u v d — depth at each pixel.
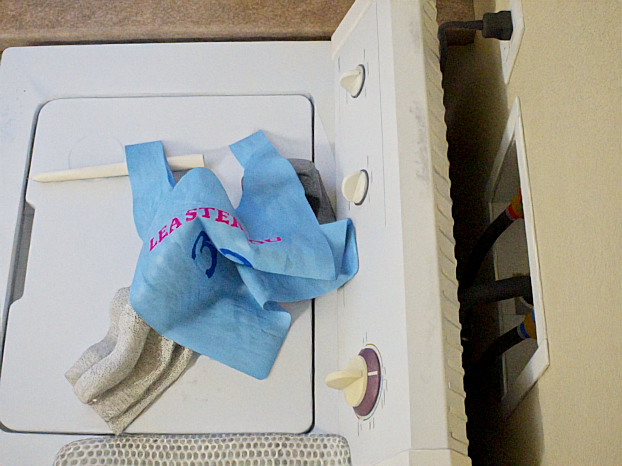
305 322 1.165
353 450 1.042
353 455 1.039
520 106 1.079
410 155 1.064
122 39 1.392
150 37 1.388
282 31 1.377
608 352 0.745
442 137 1.105
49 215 1.238
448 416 0.933
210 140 1.286
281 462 1.080
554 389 0.922
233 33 1.380
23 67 1.348
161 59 1.348
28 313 1.176
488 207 1.271
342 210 1.198
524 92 1.058
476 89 1.389
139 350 1.122
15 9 1.404
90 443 1.087
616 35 0.717
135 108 1.311
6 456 1.093
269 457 1.081
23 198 1.267
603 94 0.756
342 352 1.120
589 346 0.800
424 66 1.120
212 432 1.106
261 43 1.358
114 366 1.095
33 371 1.141
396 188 1.053
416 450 0.913
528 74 1.036
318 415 1.112
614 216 0.730
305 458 1.085
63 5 1.405
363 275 1.098
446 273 1.010
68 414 1.116
